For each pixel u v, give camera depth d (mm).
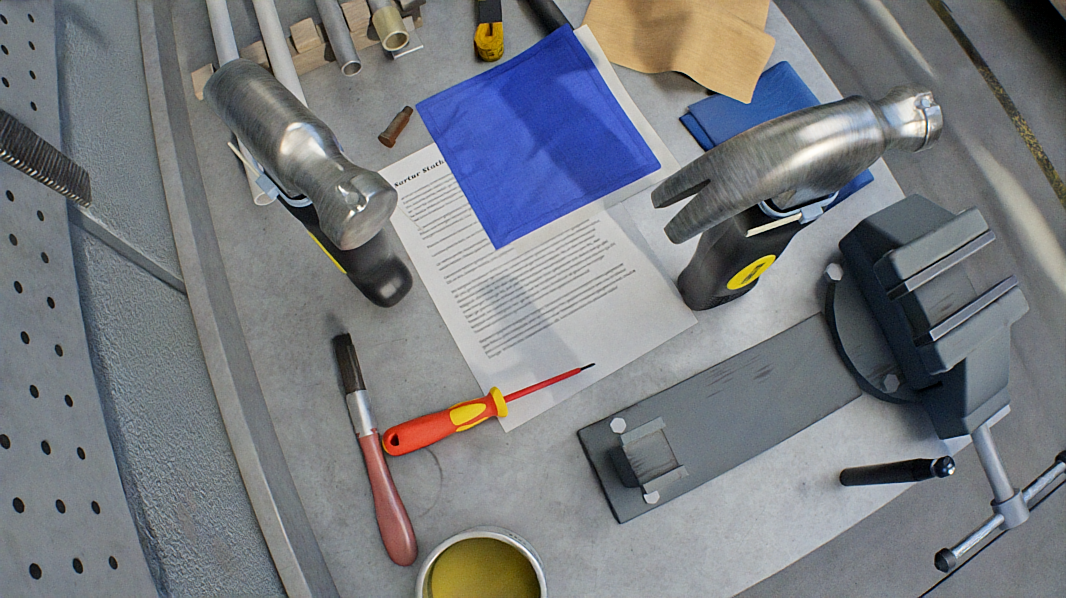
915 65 1644
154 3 580
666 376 522
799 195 321
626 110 588
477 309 538
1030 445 1335
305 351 530
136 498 298
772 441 498
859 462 498
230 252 555
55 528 203
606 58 585
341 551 485
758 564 478
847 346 506
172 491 341
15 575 171
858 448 502
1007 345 424
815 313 535
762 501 492
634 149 575
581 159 572
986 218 1508
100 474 251
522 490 498
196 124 594
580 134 579
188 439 392
